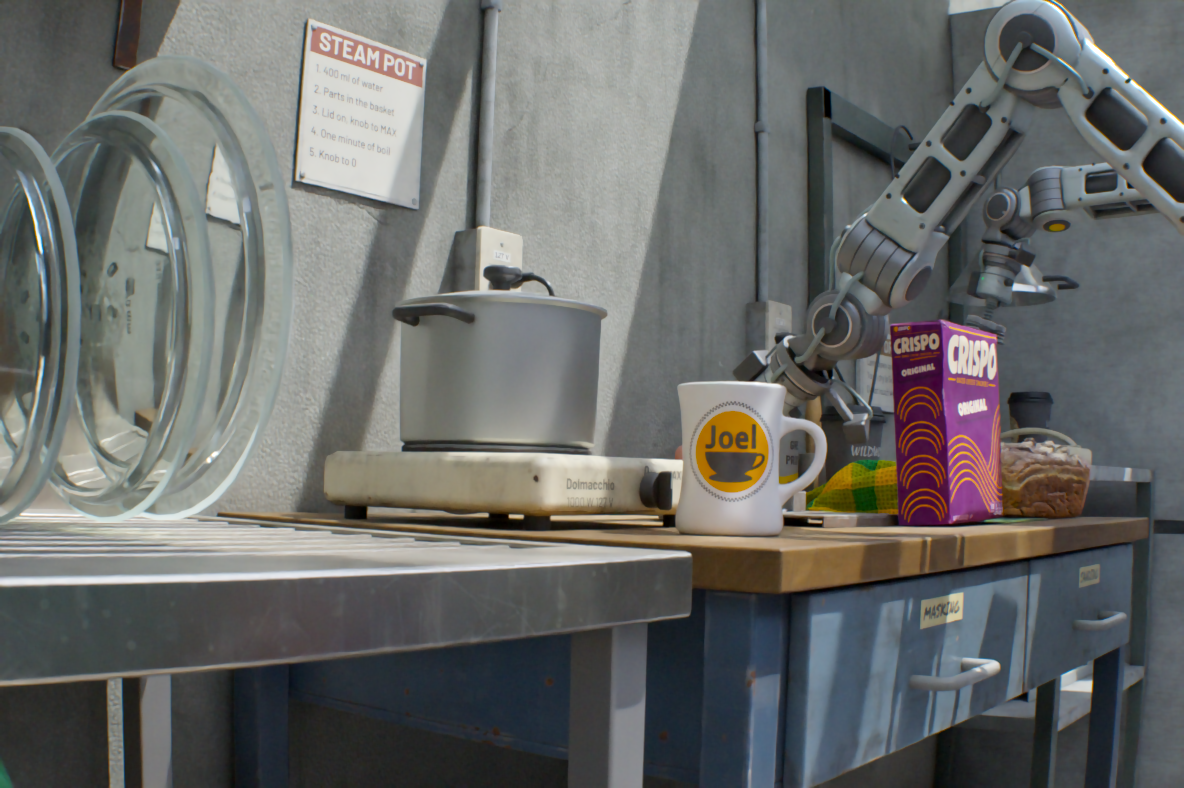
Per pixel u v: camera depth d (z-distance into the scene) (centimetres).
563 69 162.2
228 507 119.7
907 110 252.6
